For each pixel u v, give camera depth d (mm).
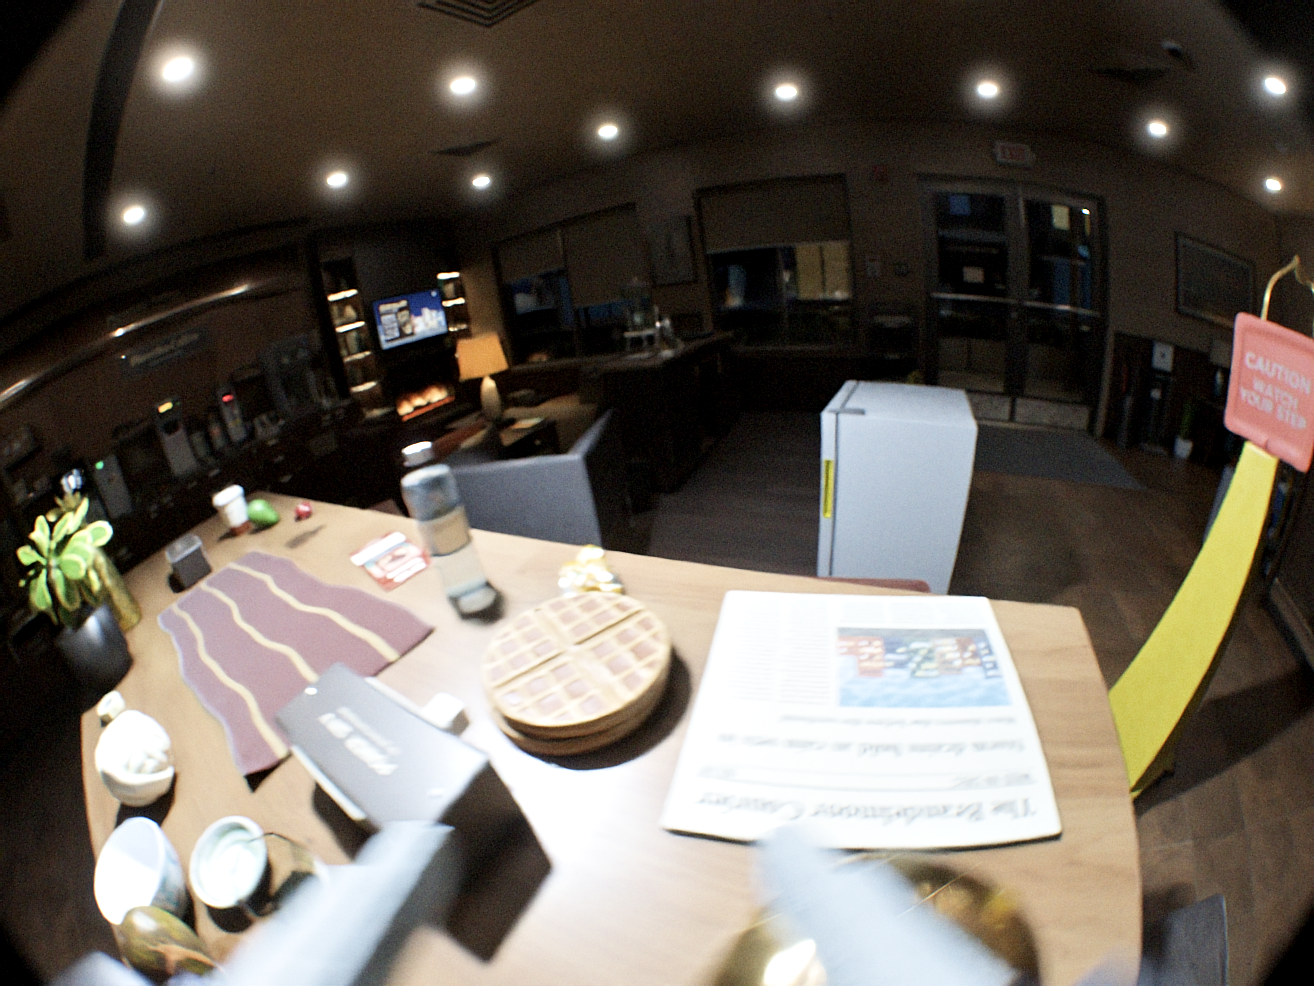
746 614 463
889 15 1148
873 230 3129
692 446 3080
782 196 3372
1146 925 161
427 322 4717
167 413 2247
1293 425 239
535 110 2318
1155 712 591
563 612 460
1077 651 319
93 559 482
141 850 164
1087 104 1261
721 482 3015
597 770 330
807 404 4150
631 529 2506
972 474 2624
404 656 476
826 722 329
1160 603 1239
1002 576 1716
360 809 224
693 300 4141
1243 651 782
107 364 1844
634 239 4141
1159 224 1699
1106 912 118
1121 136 1423
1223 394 1898
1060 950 115
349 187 2628
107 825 185
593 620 445
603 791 312
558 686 368
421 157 2582
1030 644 348
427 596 584
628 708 346
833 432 1280
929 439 1130
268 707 397
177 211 1453
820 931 58
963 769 258
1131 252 2010
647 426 2747
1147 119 980
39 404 1259
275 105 1120
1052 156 2012
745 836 257
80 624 362
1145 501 1925
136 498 2136
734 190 3496
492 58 1513
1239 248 1162
